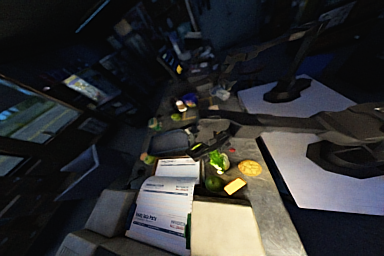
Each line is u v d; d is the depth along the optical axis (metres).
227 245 0.217
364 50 1.182
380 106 0.187
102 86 2.568
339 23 1.618
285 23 2.545
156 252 0.267
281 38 0.429
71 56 3.070
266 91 0.835
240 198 0.363
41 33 2.319
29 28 1.992
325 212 0.821
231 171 0.429
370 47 1.133
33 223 1.716
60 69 2.779
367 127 0.189
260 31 3.676
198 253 0.226
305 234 0.793
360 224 0.733
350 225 0.746
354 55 1.276
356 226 0.734
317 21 0.408
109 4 2.807
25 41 2.276
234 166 0.436
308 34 0.409
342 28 1.684
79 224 1.630
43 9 1.771
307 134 0.536
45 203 1.676
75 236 0.325
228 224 0.236
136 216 0.368
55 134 2.400
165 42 4.078
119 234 0.344
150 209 0.365
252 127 0.168
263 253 0.195
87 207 1.783
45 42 2.648
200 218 0.262
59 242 1.566
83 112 2.952
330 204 0.371
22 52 2.284
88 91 2.514
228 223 0.237
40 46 2.552
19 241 1.416
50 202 1.720
